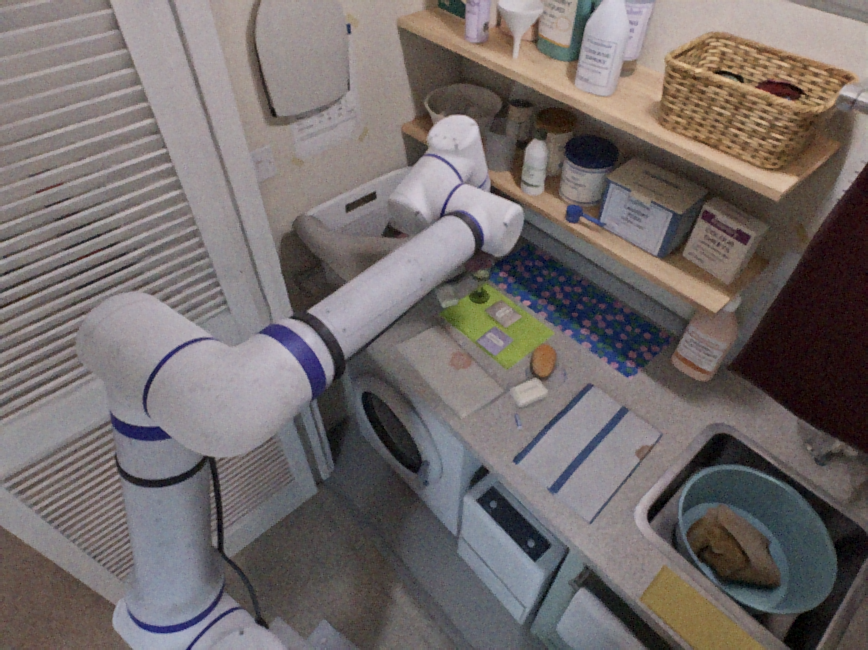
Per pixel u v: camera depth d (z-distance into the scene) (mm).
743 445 1355
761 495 1341
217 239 1214
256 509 1978
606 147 1351
